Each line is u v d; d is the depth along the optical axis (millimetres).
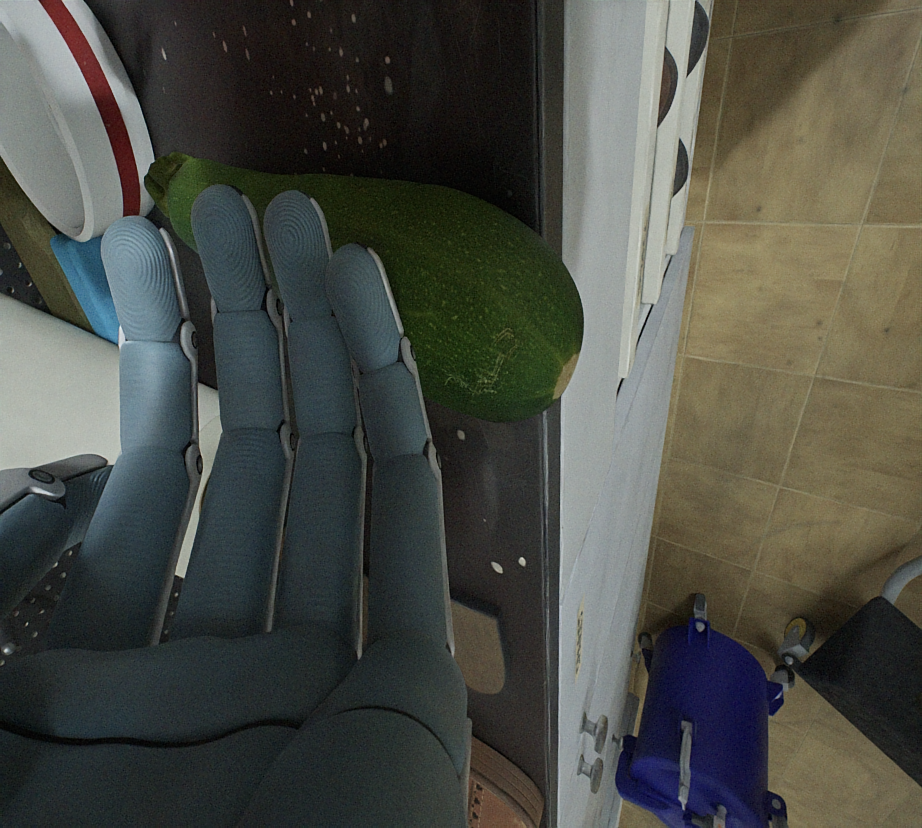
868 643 926
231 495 95
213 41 174
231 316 104
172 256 99
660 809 1085
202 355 303
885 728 967
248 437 104
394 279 114
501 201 142
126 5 190
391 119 149
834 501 953
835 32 653
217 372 108
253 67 170
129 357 99
